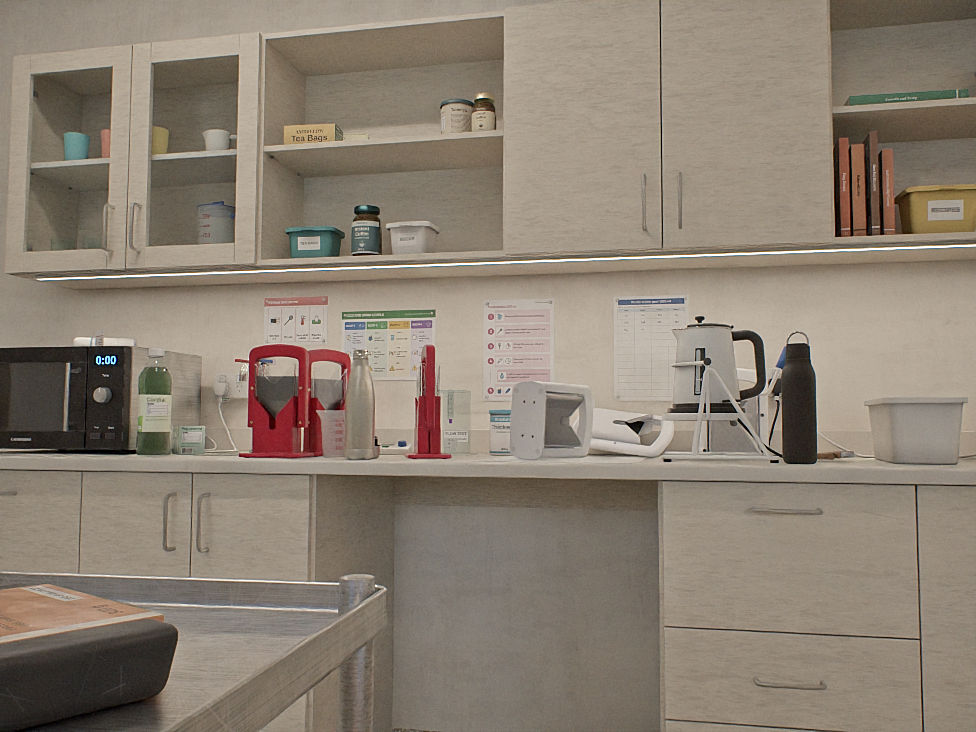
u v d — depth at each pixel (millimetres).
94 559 2160
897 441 1916
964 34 2366
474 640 2557
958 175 2345
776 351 2433
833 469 1796
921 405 1899
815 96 2152
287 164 2605
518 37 2323
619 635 2471
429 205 2654
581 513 2516
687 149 2209
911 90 2385
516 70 2318
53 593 508
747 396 2081
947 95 2128
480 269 2510
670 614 1864
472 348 2617
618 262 2395
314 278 2674
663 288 2510
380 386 2670
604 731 2463
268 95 2516
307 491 2055
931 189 2136
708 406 2000
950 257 2308
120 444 2328
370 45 2542
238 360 2404
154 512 2135
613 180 2244
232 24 2859
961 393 2327
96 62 2592
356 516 2323
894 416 1917
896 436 1917
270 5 2834
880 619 1776
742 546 1842
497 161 2568
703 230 2188
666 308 2502
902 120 2213
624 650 2466
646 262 2393
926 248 2193
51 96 2793
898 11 2322
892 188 2156
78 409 2362
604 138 2256
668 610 1865
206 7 2884
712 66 2210
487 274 2592
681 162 2210
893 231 2149
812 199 2137
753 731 1813
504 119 2337
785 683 1769
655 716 2436
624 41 2262
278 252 2568
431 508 2611
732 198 2178
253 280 2715
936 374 2343
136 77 2560
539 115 2296
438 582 2591
